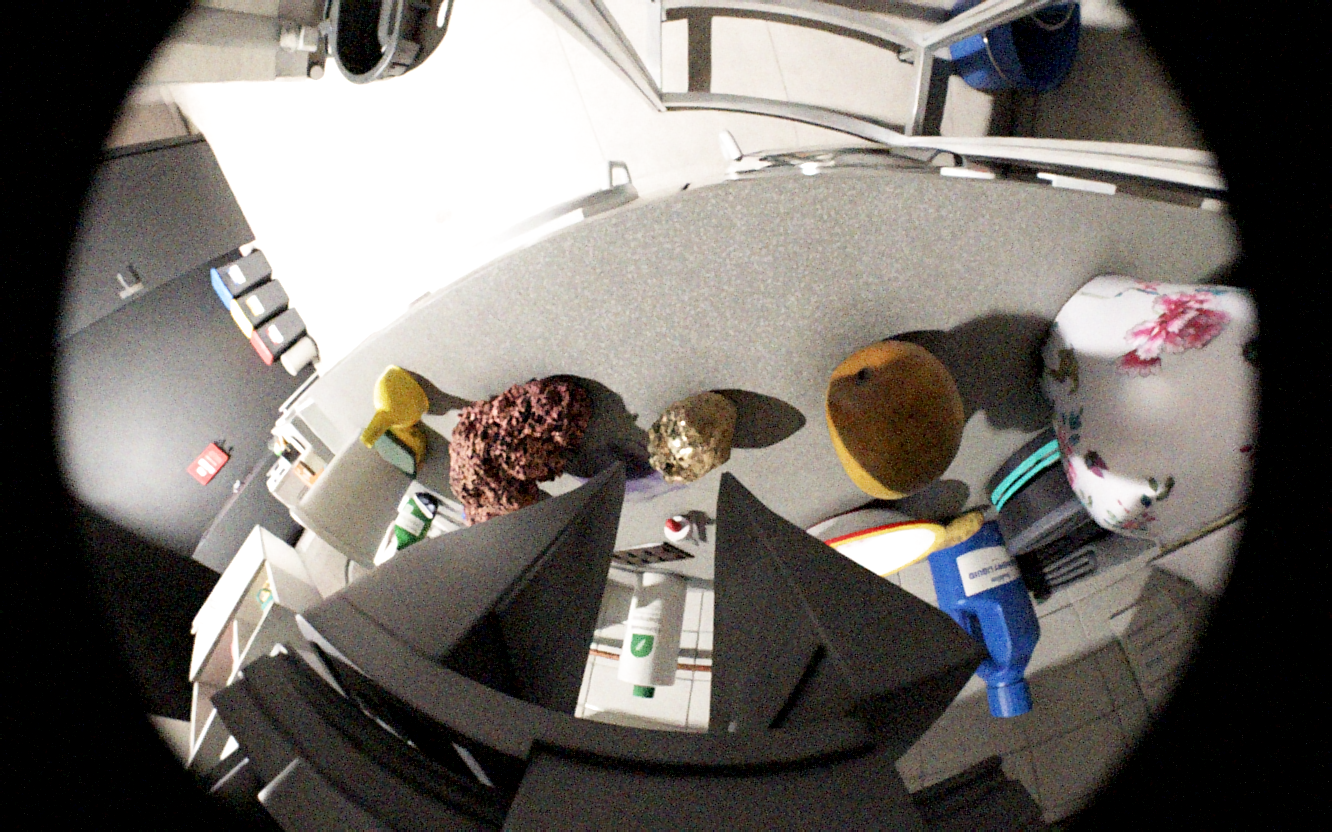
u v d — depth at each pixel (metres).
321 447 0.623
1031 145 0.155
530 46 0.500
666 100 0.545
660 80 0.506
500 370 0.187
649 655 0.327
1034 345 0.100
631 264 0.131
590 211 0.401
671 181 0.811
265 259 1.029
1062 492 0.103
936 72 0.343
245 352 1.050
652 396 0.183
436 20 0.377
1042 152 0.144
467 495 0.167
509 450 0.170
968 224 0.079
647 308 0.145
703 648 0.429
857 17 0.277
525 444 0.175
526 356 0.176
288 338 1.316
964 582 0.222
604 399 0.190
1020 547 0.133
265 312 1.093
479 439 0.166
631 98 0.633
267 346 1.128
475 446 0.166
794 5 0.301
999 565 0.208
